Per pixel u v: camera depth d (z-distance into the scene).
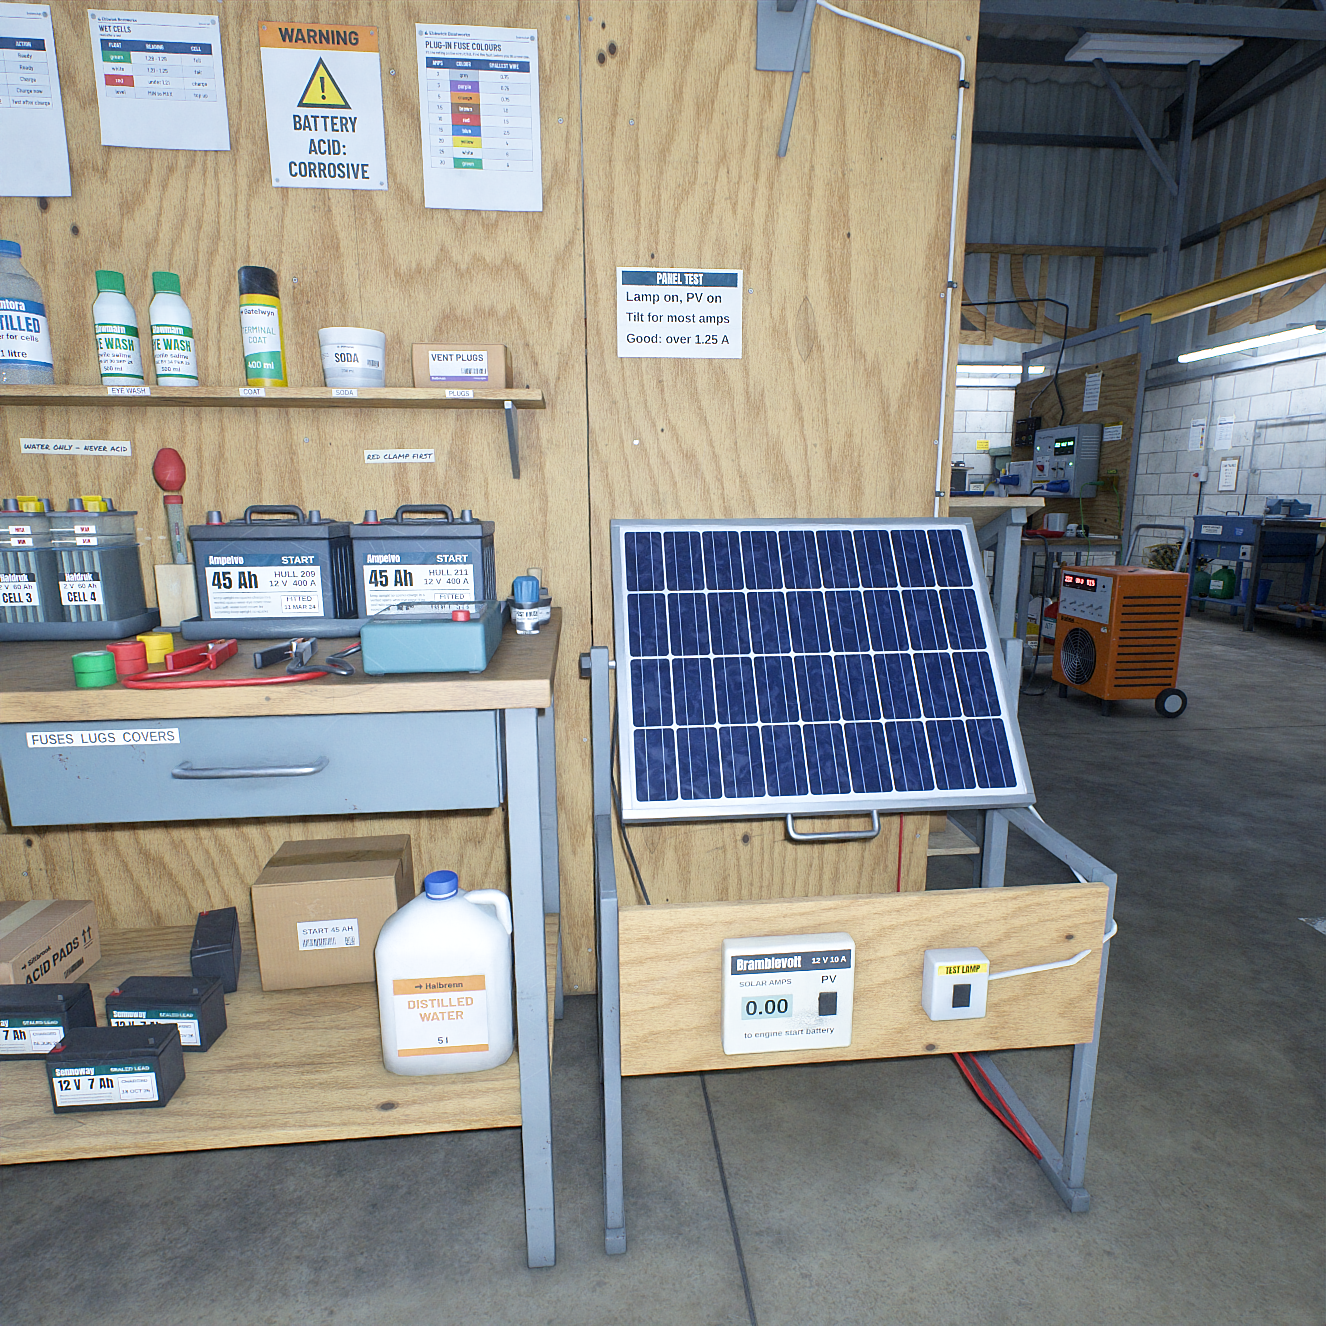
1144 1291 1.198
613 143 1.560
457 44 1.501
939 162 1.623
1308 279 7.285
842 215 1.624
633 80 1.542
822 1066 1.673
